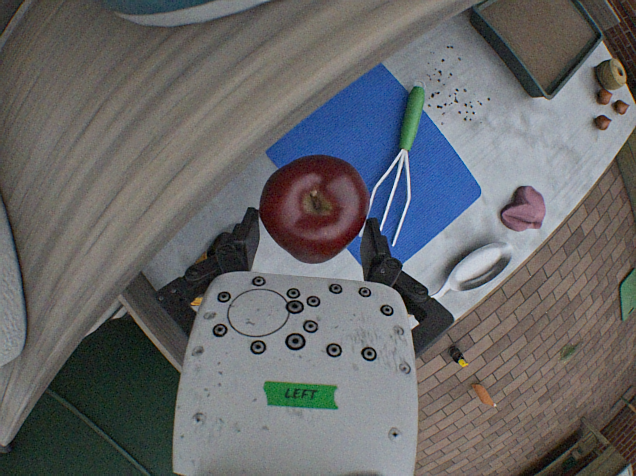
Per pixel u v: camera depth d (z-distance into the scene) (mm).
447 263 471
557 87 352
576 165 420
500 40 359
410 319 491
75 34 57
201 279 146
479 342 1385
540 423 1468
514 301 1335
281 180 170
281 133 73
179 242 496
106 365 510
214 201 480
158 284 513
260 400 82
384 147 444
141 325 431
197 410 78
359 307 120
